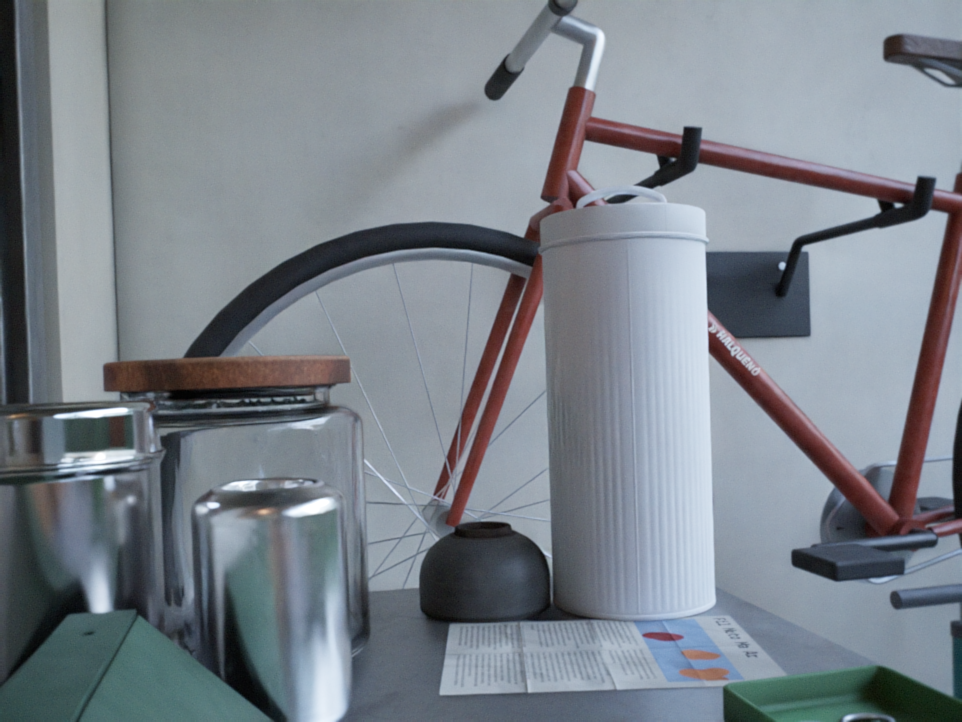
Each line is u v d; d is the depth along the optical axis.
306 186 1.327
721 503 1.481
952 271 1.196
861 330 1.535
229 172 1.303
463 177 1.379
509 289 1.122
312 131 1.328
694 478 0.581
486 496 1.393
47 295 0.928
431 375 1.372
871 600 1.546
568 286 0.586
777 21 1.493
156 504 0.395
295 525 0.366
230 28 1.301
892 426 1.550
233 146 1.304
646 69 1.443
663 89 1.450
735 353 1.122
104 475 0.362
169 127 1.284
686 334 0.577
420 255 1.044
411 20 1.359
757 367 1.132
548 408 0.617
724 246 1.476
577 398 0.583
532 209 1.404
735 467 1.486
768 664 0.480
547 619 0.583
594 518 0.578
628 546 0.570
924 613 1.570
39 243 0.925
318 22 1.328
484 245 1.052
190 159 1.291
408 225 1.037
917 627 1.567
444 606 0.586
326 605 0.375
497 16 1.388
